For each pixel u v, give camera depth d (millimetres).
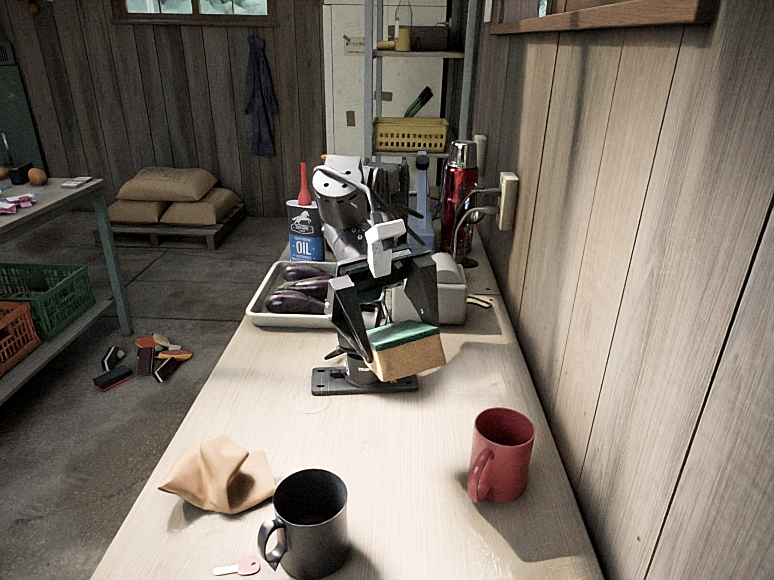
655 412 528
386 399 913
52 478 1785
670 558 490
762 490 371
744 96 405
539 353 969
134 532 660
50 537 1576
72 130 4189
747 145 400
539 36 1050
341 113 3326
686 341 476
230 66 3940
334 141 3402
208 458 687
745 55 405
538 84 1039
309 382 954
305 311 1156
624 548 590
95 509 1672
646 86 571
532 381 971
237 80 3985
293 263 1316
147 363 2303
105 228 2389
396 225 594
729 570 404
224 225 3898
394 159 3437
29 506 1678
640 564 551
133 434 1988
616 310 632
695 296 463
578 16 749
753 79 395
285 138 4152
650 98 561
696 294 462
